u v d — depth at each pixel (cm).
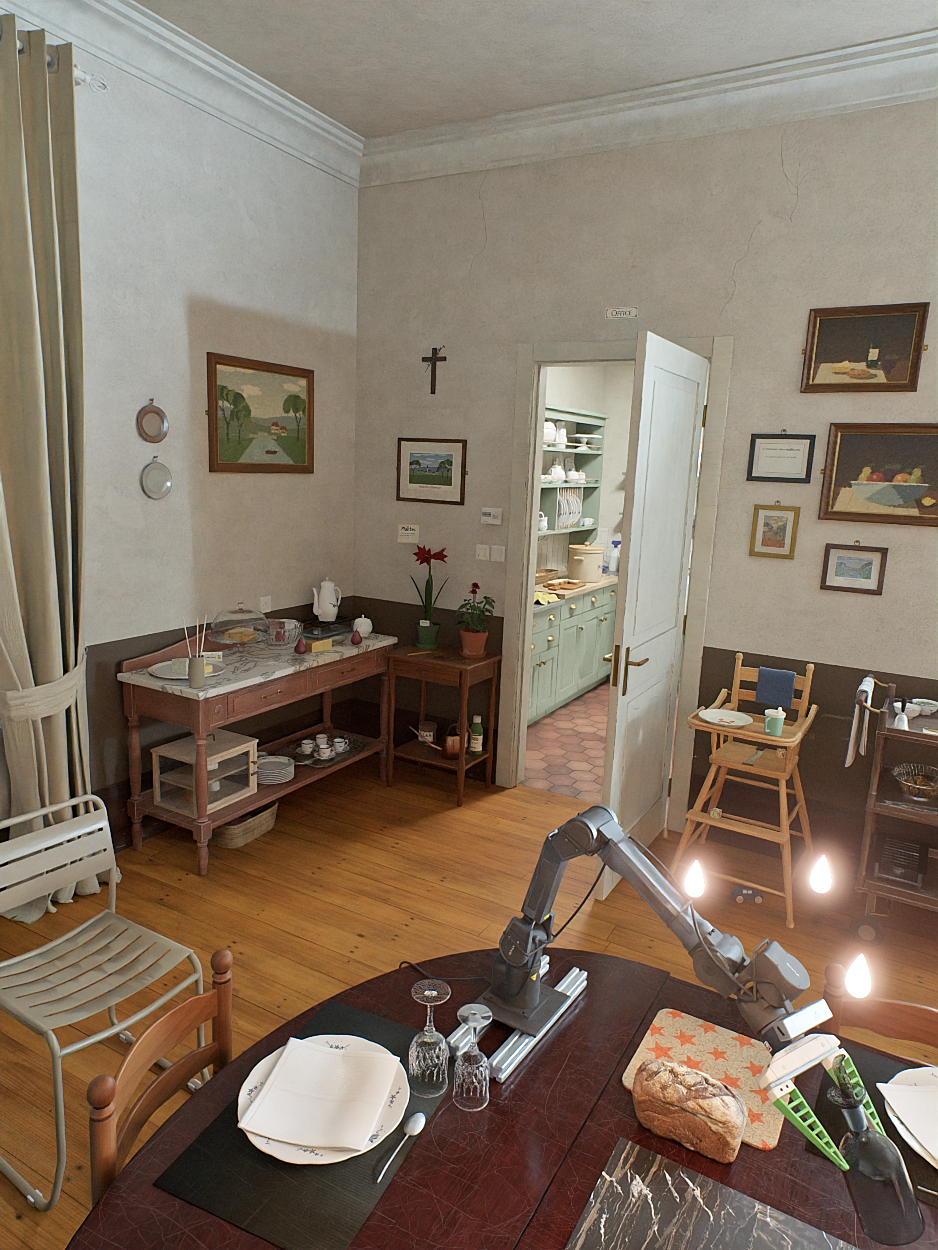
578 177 396.9
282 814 418.7
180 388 372.0
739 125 358.3
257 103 379.3
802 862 359.8
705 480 386.0
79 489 313.5
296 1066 139.6
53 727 315.7
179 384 371.2
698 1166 126.8
